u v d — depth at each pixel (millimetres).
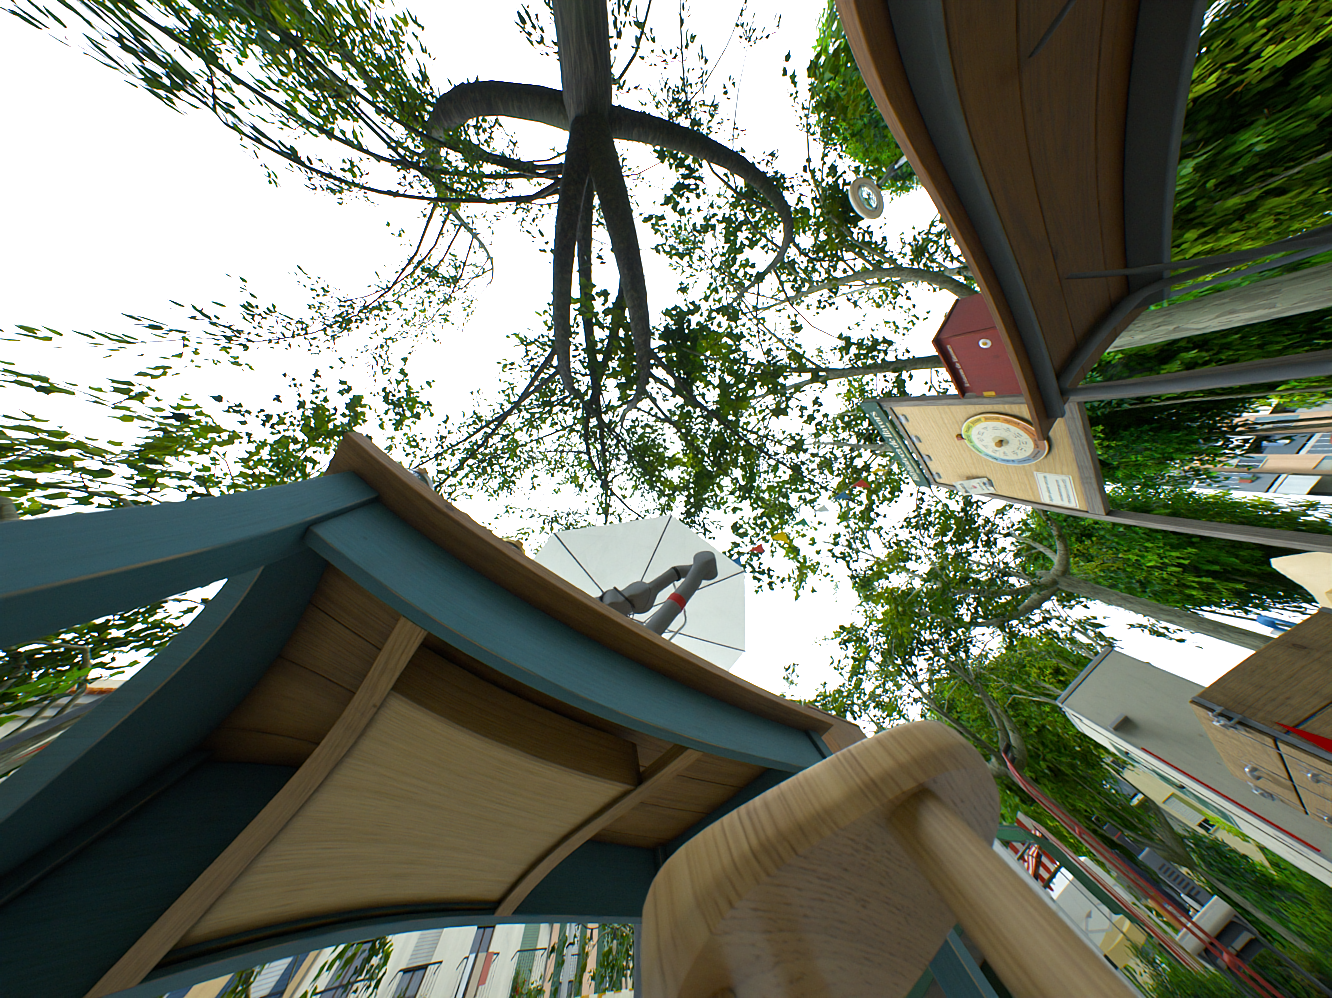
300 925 278
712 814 536
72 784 215
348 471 283
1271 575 12816
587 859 449
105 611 124
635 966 1081
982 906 87
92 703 2552
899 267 3971
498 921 342
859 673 7783
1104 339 608
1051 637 6715
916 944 158
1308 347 9070
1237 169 7351
